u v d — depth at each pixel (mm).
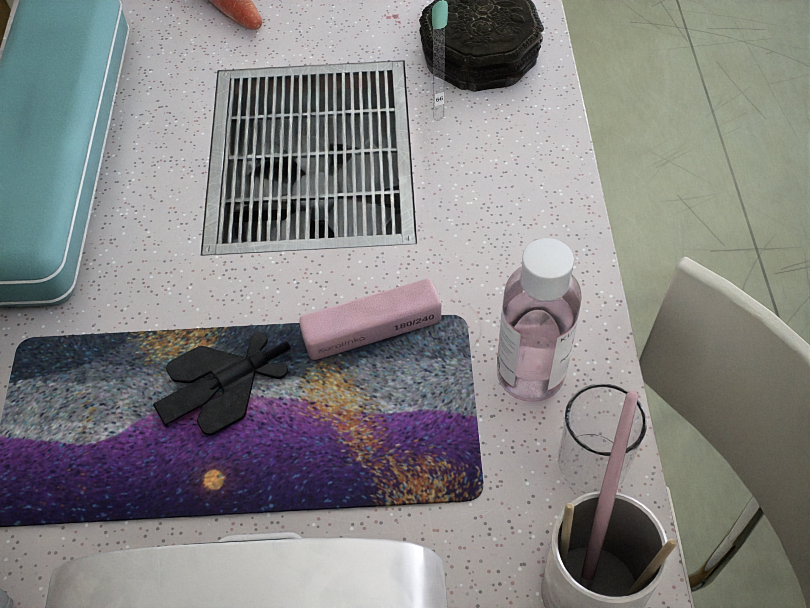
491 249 714
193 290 700
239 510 600
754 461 678
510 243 717
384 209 739
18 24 788
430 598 496
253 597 477
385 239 722
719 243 1641
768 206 1683
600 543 522
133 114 804
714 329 655
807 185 1708
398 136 782
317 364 658
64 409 644
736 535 816
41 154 704
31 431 635
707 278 639
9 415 643
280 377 645
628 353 660
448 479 608
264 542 493
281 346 656
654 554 520
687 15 1973
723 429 694
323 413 637
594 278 697
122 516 600
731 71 1876
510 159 764
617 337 668
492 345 667
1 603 557
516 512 598
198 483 611
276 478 612
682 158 1752
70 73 752
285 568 484
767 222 1663
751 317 626
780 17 1961
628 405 487
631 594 528
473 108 797
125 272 711
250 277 705
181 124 796
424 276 702
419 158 767
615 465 501
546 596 547
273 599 476
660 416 1459
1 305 682
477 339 670
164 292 700
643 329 1547
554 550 502
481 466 612
